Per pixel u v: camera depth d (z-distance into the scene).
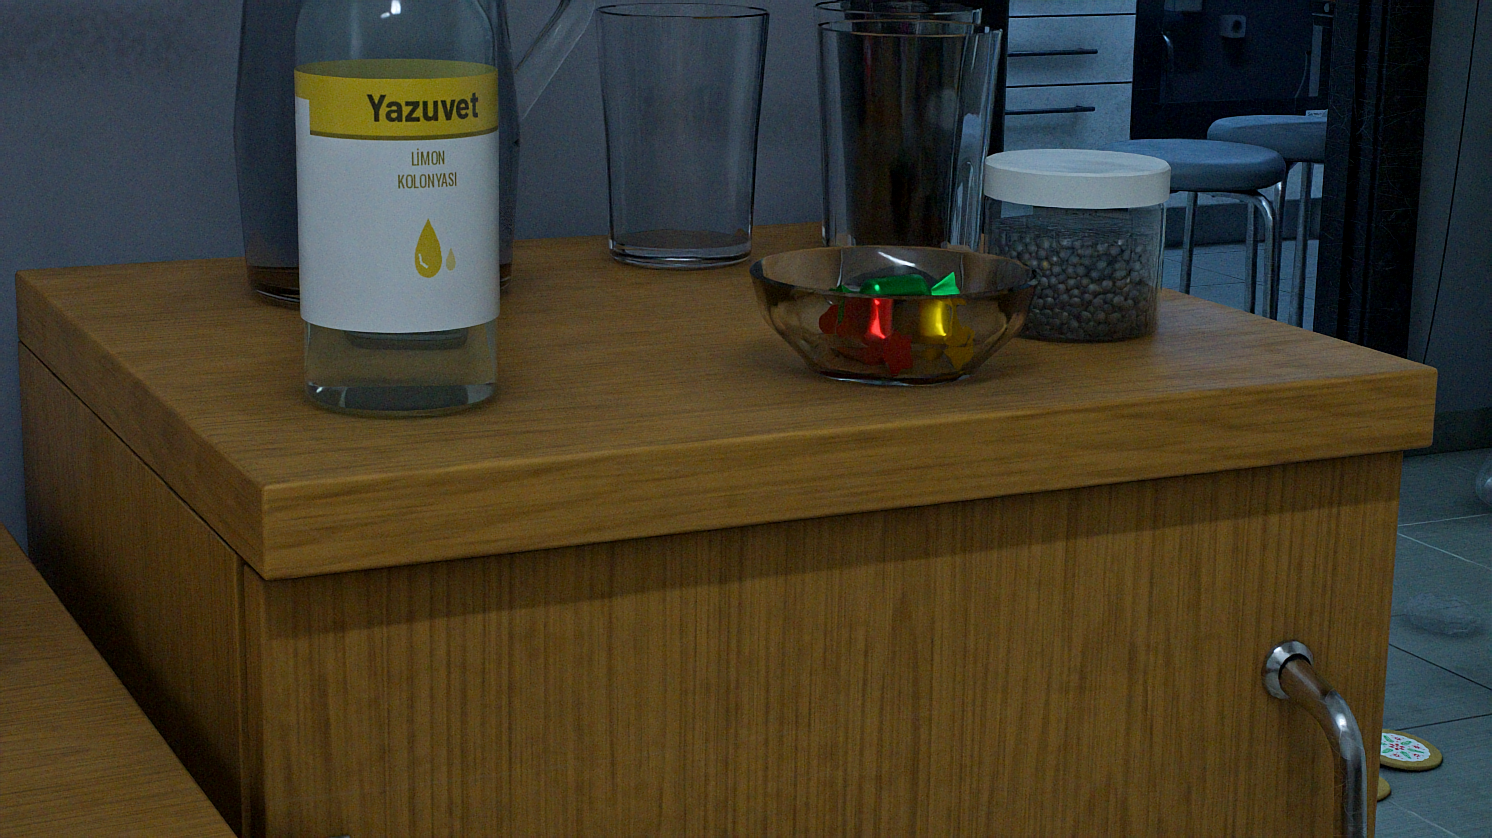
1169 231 6.239
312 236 0.778
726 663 0.797
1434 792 2.800
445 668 0.757
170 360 0.860
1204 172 4.321
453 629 0.755
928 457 0.799
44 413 0.985
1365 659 0.910
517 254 1.069
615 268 1.041
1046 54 5.859
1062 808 0.866
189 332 0.904
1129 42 6.000
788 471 0.779
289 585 0.730
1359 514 0.894
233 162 1.062
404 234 0.768
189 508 0.788
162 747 0.765
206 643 0.782
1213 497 0.865
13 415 1.045
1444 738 2.964
